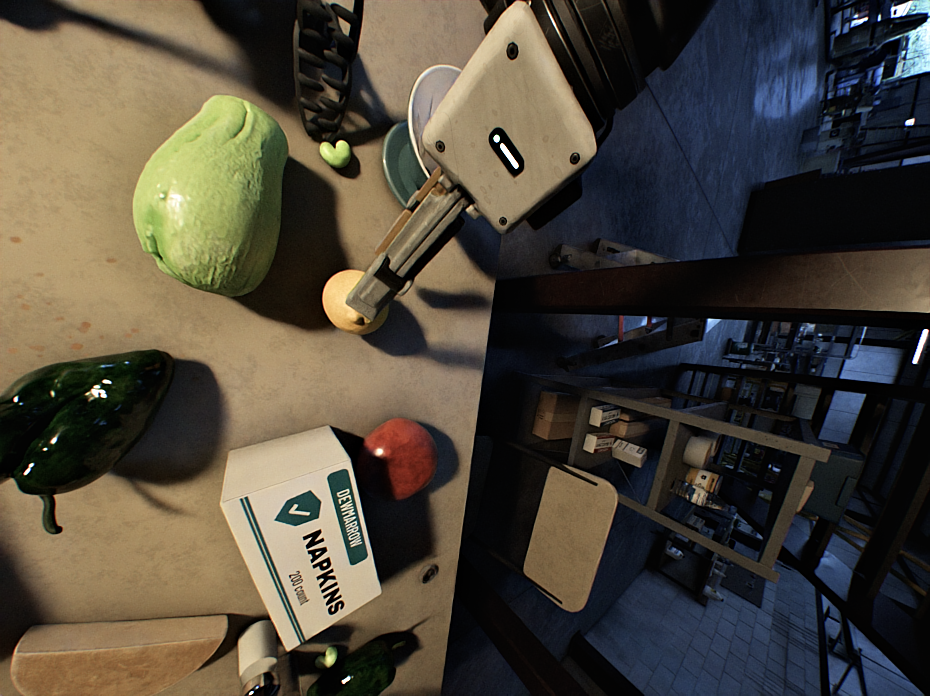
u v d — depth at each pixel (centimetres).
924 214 280.2
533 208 13.6
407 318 34.7
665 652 356.4
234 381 25.4
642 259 154.7
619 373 241.8
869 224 313.4
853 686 341.5
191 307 22.4
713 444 115.9
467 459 47.1
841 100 704.0
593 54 10.1
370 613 41.6
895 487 133.0
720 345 480.6
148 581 24.3
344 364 31.2
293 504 22.1
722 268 49.6
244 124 18.4
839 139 774.8
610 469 280.4
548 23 9.7
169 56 18.1
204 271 17.9
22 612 19.4
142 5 16.6
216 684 29.9
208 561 27.1
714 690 315.1
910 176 285.2
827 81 712.8
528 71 9.5
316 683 36.5
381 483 30.9
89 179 17.4
